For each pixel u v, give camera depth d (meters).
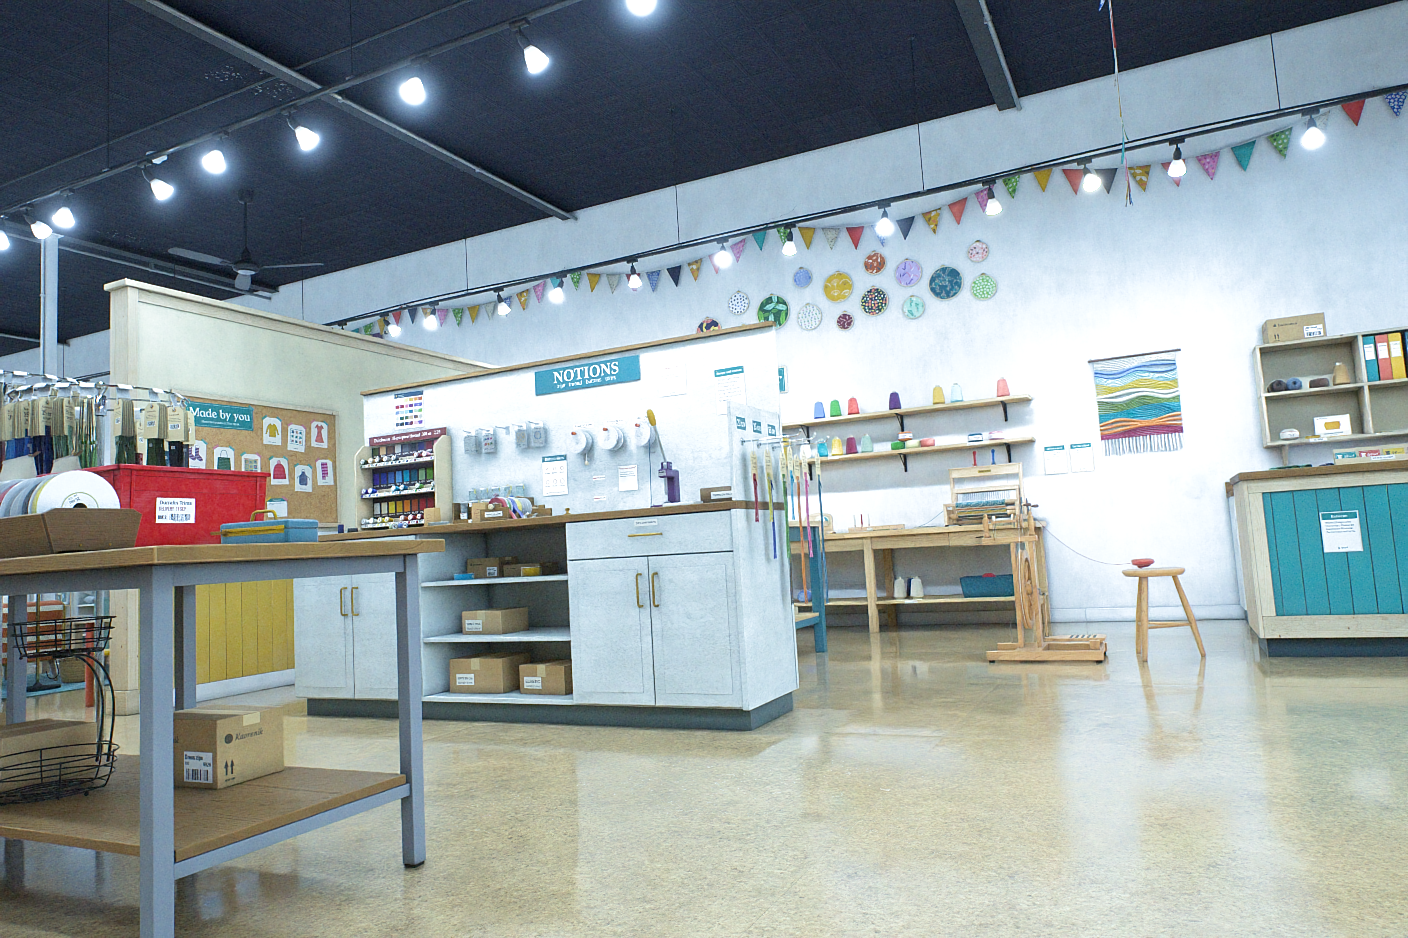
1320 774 2.559
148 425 3.106
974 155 7.642
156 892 1.659
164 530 2.225
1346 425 6.269
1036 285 7.363
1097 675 4.482
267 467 6.011
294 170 8.069
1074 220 7.266
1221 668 4.474
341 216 9.179
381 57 6.365
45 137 7.216
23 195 8.255
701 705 3.664
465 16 5.945
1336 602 4.608
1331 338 6.241
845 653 5.950
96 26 5.821
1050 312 7.304
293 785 2.176
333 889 2.100
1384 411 6.301
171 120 7.066
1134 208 7.079
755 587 3.733
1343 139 6.506
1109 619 6.973
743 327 4.227
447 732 3.979
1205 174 6.878
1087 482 7.111
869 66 6.871
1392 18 6.421
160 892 1.665
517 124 7.460
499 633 4.321
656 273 8.884
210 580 1.818
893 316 7.864
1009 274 7.461
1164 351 6.901
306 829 1.961
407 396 5.131
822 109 7.510
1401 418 6.257
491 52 6.383
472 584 4.697
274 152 7.702
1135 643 5.600
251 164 7.902
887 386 7.851
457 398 4.975
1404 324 6.287
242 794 2.116
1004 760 2.923
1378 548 4.545
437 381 5.019
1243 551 5.190
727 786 2.803
